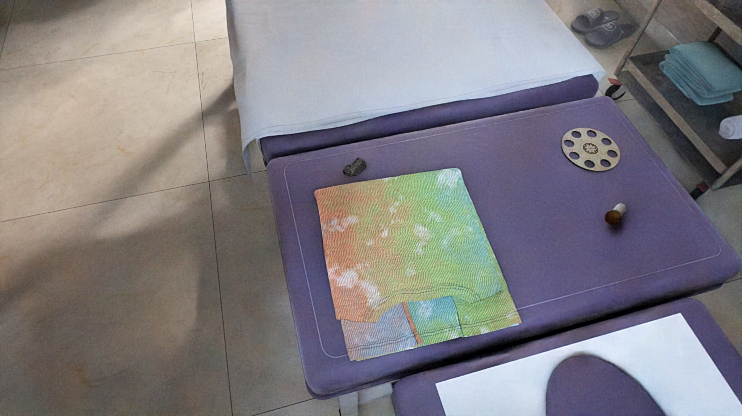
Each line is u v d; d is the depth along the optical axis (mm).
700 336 638
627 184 784
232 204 1563
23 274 1402
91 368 1252
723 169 1453
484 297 651
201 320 1334
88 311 1342
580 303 663
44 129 1734
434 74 927
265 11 1031
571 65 947
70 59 1960
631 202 763
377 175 783
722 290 1424
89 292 1375
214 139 1725
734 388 601
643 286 680
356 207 720
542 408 581
